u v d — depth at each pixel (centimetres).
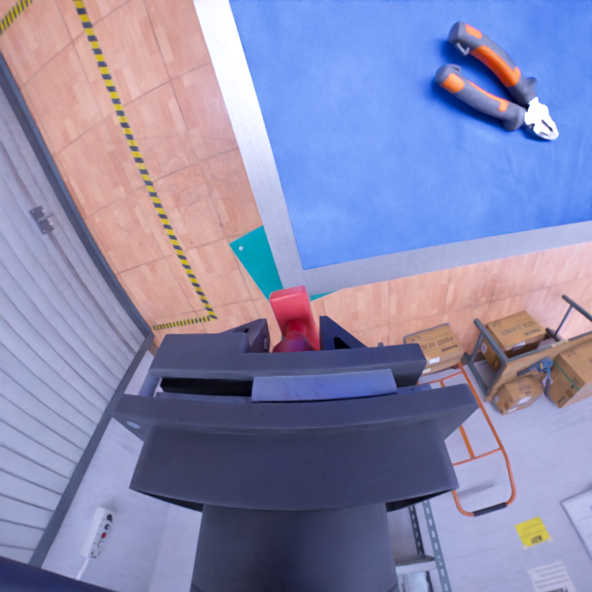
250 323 11.5
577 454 82.6
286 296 13.6
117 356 123.9
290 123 20.8
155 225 112.9
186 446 5.1
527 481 86.1
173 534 110.6
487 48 12.7
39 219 78.7
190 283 134.2
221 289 136.2
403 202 25.2
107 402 107.8
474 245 27.8
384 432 5.1
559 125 16.8
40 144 79.5
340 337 10.8
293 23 14.8
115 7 51.8
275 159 23.1
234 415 5.5
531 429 106.4
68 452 75.9
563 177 20.3
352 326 150.9
